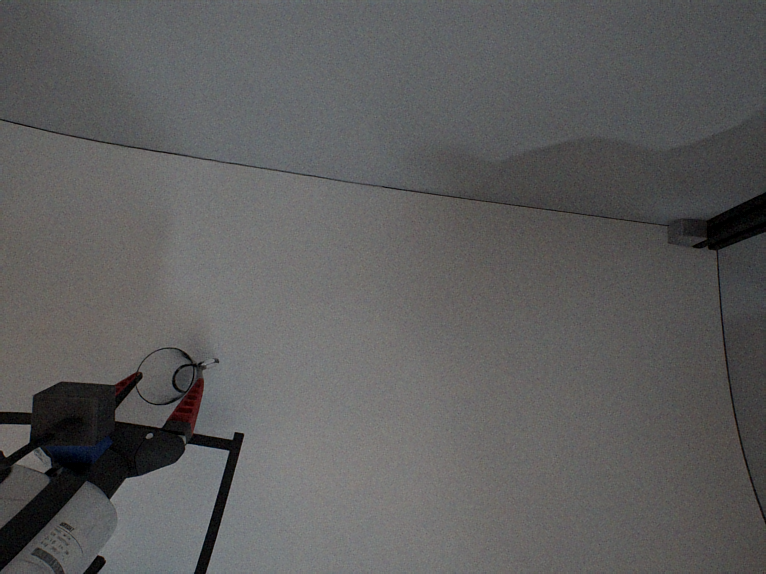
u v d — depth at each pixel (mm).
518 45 344
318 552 465
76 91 515
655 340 532
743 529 477
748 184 477
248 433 500
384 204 589
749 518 480
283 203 589
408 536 469
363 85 414
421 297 548
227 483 484
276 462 491
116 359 526
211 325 538
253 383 517
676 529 474
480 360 524
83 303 547
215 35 388
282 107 467
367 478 486
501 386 515
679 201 520
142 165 606
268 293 550
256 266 562
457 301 547
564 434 499
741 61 345
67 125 594
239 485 484
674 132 412
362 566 461
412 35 351
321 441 497
